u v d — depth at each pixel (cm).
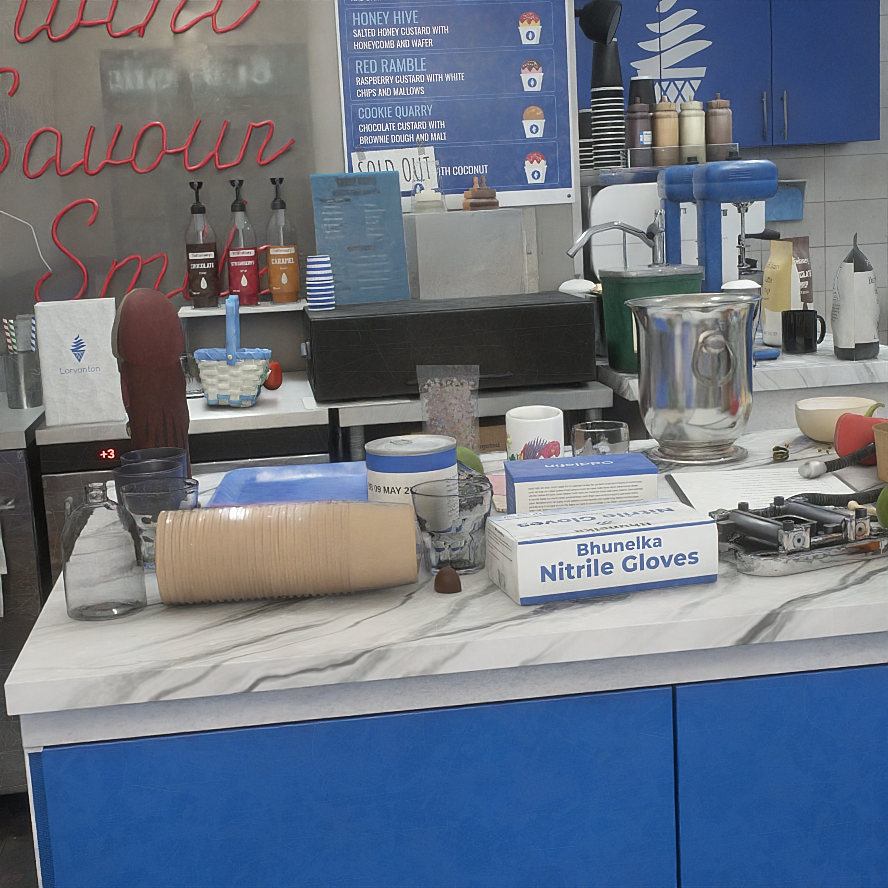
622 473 157.9
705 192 309.6
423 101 356.1
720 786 140.3
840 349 308.9
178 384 188.7
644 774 138.9
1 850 297.7
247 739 132.9
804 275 353.0
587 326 302.5
